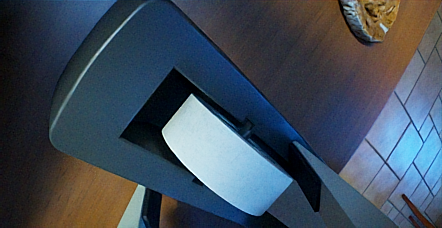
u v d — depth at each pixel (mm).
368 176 1337
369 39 153
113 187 148
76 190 142
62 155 134
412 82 1241
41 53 115
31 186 133
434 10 181
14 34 108
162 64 78
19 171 128
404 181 1492
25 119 122
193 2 130
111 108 76
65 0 111
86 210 147
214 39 139
